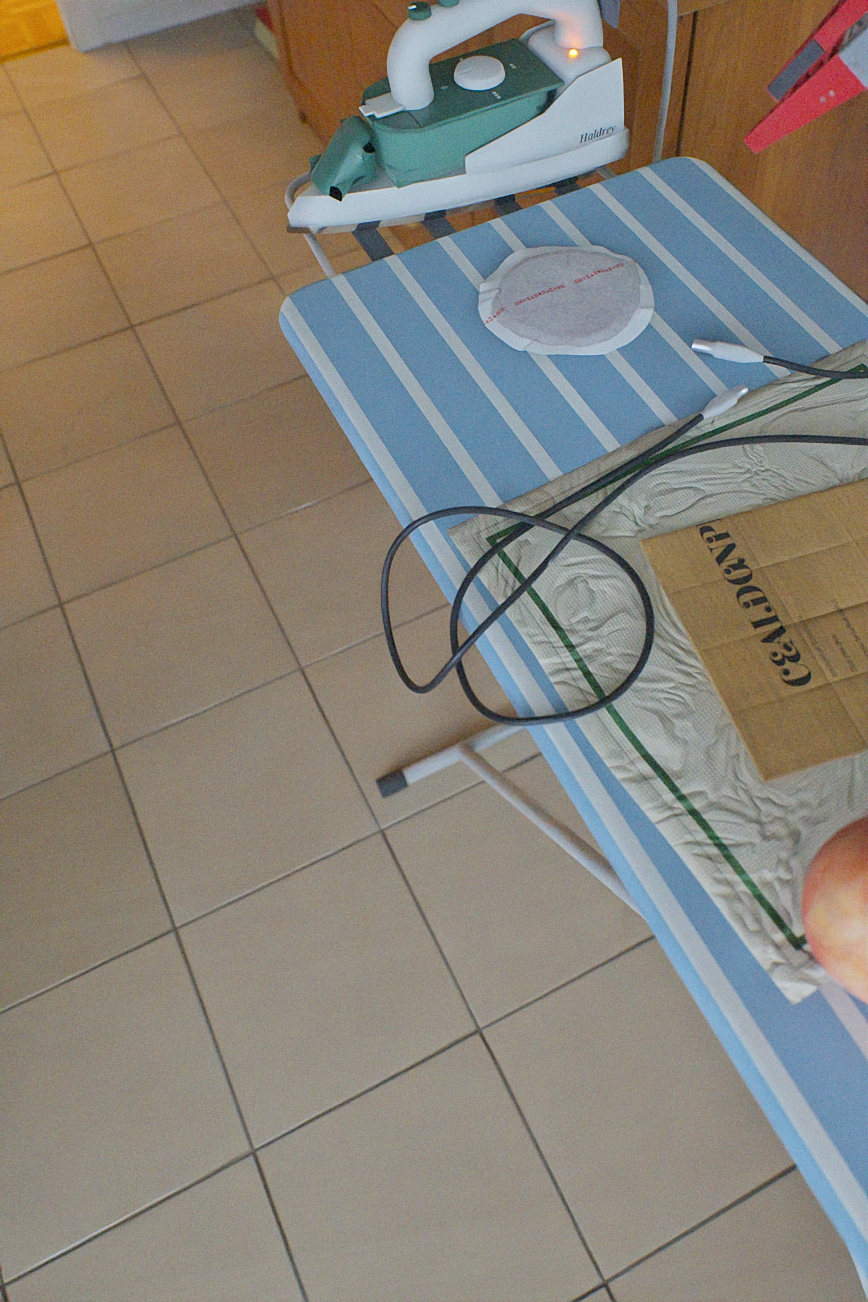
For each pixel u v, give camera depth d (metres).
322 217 0.859
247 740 1.601
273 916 1.447
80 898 1.473
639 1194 1.239
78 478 1.920
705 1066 1.314
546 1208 1.236
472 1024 1.355
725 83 1.154
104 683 1.670
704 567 0.635
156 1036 1.365
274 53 2.714
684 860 0.538
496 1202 1.241
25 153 2.516
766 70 1.167
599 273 0.786
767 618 0.613
